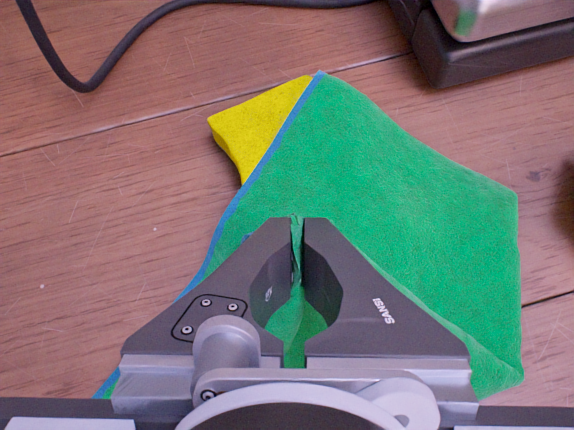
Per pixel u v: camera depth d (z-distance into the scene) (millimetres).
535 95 284
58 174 276
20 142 286
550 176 264
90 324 243
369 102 255
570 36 263
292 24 312
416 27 275
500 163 268
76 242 260
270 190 235
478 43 254
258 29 312
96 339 240
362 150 241
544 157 269
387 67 296
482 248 230
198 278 245
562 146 271
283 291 176
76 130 287
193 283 245
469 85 289
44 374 234
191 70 301
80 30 317
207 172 273
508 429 107
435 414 94
